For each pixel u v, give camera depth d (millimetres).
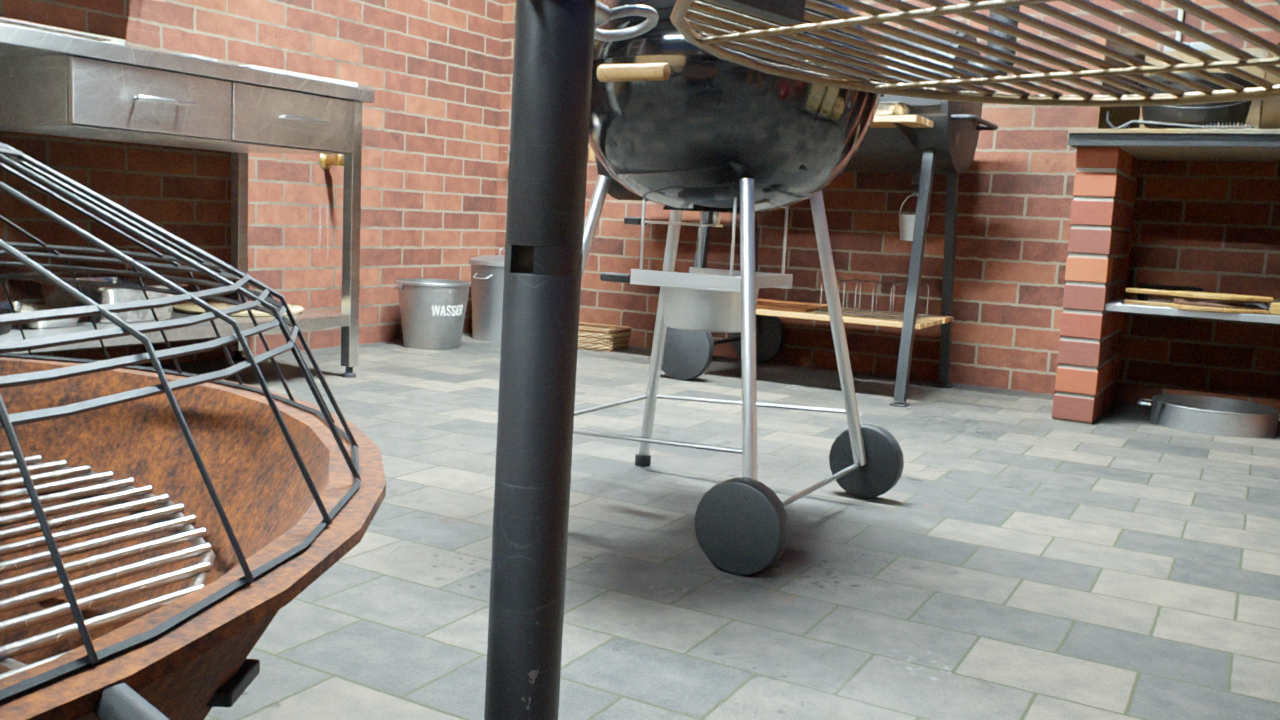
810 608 1577
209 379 347
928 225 4029
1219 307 3075
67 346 2641
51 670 256
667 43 1732
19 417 271
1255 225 3510
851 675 1347
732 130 1764
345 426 508
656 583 1653
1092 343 3239
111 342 2741
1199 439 3100
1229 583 1788
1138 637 1524
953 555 1870
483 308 4607
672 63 1741
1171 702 1313
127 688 256
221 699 381
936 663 1397
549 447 415
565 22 398
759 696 1275
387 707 1201
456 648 1372
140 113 2728
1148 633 1541
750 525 1685
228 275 574
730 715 1222
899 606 1603
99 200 462
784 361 4354
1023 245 3868
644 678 1309
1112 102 780
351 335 3454
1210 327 3596
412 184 4498
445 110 4629
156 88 2759
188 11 3511
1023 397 3748
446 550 1764
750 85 1733
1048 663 1415
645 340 4663
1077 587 1730
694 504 2124
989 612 1596
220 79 2945
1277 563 1914
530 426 413
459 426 2779
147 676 267
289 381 3349
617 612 1524
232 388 664
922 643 1463
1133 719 1261
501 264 4547
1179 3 517
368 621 1447
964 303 3986
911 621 1544
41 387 719
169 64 2771
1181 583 1775
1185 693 1341
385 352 4119
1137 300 3512
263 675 1267
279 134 3111
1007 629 1530
